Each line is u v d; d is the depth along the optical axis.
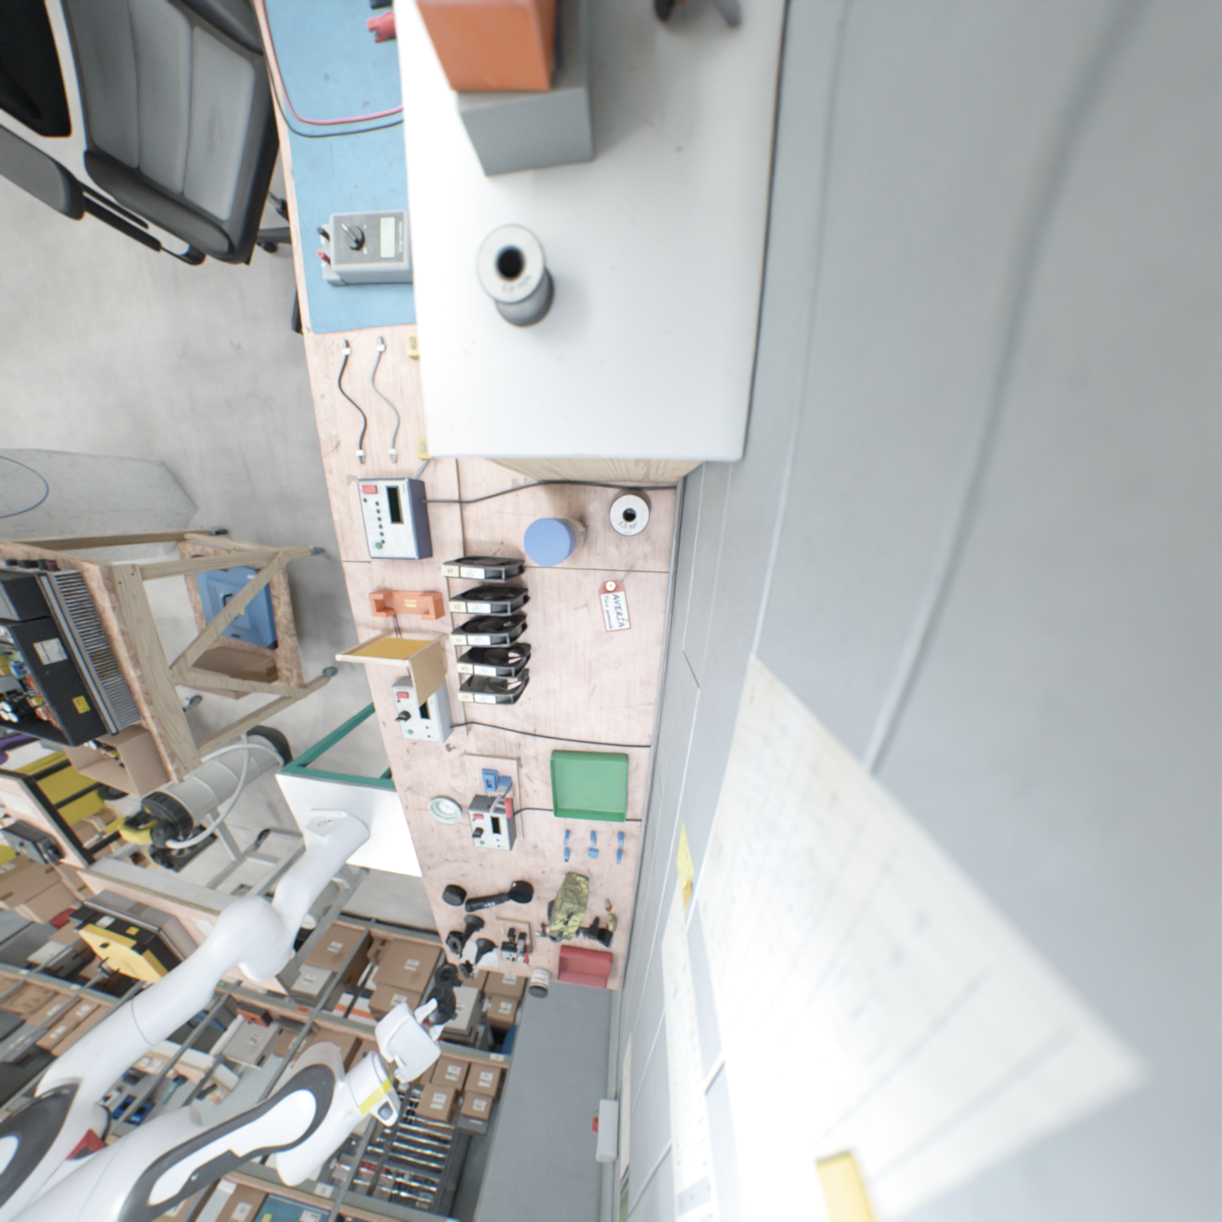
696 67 0.187
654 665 0.681
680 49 0.185
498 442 0.288
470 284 0.248
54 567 0.711
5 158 0.513
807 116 0.159
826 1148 0.106
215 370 1.277
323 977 2.170
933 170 0.089
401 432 0.568
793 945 0.152
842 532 0.146
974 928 0.073
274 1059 2.764
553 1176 1.326
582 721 0.745
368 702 1.783
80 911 1.270
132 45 0.589
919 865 0.092
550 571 0.638
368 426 0.569
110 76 0.605
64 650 0.731
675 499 0.572
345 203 0.462
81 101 0.632
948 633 0.092
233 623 1.363
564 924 0.832
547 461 0.381
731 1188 0.174
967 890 0.076
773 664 0.210
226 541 1.305
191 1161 0.406
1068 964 0.055
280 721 1.916
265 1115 0.447
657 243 0.228
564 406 0.273
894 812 0.104
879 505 0.123
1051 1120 0.053
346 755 1.944
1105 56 0.056
